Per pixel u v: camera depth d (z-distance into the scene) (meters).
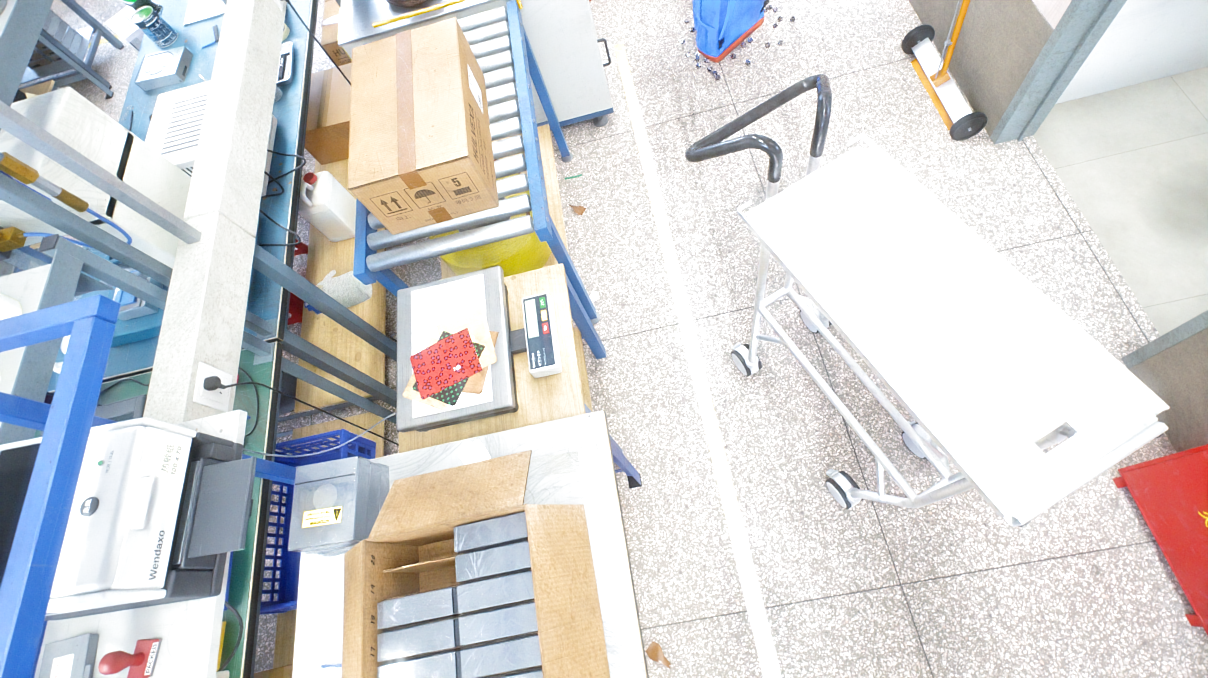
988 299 1.089
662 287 2.252
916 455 1.824
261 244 1.692
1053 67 1.904
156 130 1.692
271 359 1.520
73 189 1.184
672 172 2.468
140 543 0.659
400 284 1.816
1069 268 1.988
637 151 2.550
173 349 1.162
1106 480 1.713
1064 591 1.623
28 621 0.484
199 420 0.876
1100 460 0.948
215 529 0.722
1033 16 1.883
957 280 1.116
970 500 1.758
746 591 1.770
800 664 1.669
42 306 0.989
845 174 1.258
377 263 1.613
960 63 2.332
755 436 1.955
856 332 1.111
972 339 1.065
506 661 0.974
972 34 2.215
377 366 2.135
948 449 0.979
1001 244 2.068
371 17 2.068
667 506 1.916
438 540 1.227
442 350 1.437
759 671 1.681
